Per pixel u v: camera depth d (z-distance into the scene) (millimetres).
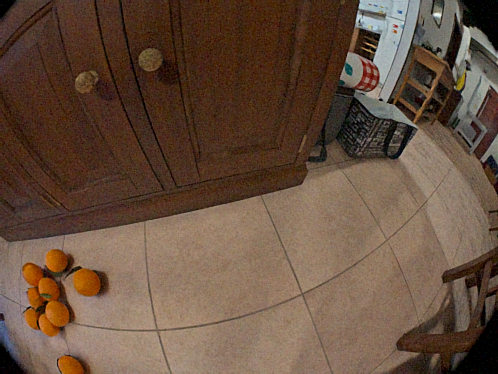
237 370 204
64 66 109
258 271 359
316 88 262
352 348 207
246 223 437
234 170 388
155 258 364
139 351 206
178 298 309
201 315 288
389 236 395
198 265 363
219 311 297
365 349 194
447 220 396
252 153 360
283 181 469
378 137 505
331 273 346
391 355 148
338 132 599
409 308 230
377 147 554
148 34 131
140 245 381
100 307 255
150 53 133
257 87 241
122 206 360
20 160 143
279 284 338
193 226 427
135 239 390
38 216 266
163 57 163
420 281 273
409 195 498
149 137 251
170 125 248
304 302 307
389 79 1101
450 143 1043
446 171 637
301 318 282
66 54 95
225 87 228
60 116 152
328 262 365
